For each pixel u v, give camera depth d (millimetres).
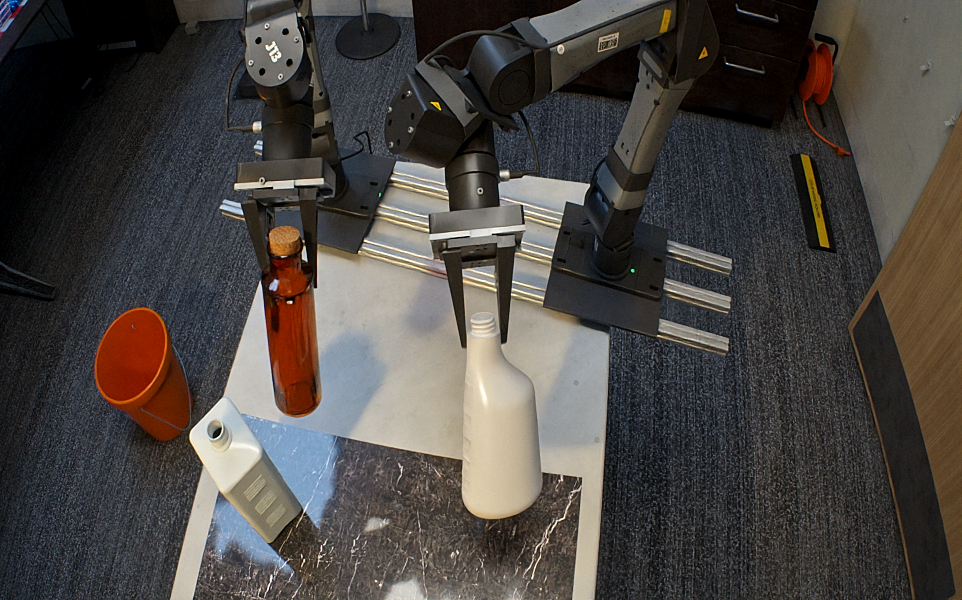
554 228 1064
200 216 2105
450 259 627
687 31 640
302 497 836
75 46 2840
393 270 1030
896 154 1828
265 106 629
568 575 774
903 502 1408
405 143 605
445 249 645
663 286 955
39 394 1738
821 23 2230
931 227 1291
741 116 2262
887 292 1530
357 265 1037
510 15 2108
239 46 2627
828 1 2146
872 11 1969
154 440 1667
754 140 2225
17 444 1637
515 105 642
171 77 2556
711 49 681
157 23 2597
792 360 1743
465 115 610
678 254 1007
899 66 1776
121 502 1562
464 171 643
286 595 764
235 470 668
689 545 1488
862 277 1888
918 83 1641
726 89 2134
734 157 2177
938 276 1269
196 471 1622
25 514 1513
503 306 653
